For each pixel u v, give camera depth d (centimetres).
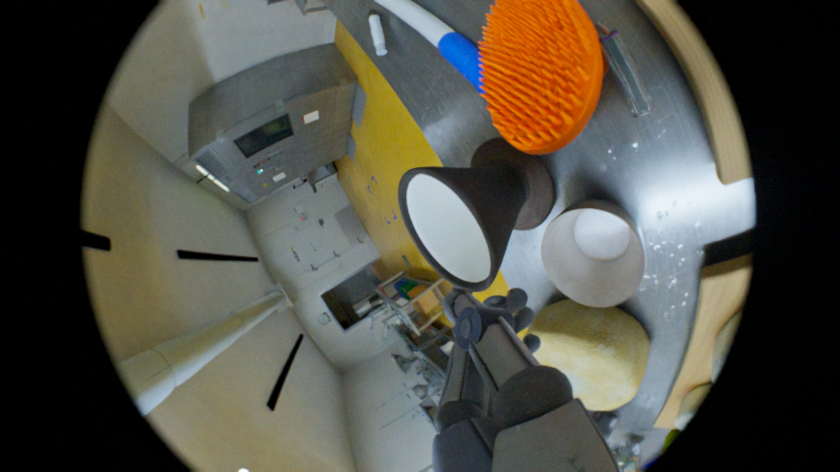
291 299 398.5
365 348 532.5
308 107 196.7
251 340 213.5
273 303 299.9
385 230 417.1
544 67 7.6
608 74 7.7
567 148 14.1
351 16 25.8
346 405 335.2
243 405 102.5
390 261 528.2
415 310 591.5
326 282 536.3
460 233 21.5
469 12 12.9
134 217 62.2
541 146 8.5
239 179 218.2
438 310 397.6
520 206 17.4
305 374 299.3
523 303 10.1
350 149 351.9
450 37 14.1
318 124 240.1
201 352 77.5
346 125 285.2
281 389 185.7
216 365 109.4
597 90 5.4
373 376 428.7
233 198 383.8
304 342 413.4
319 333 494.3
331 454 145.4
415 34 19.5
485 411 5.8
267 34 128.9
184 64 70.3
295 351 319.4
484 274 15.9
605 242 13.9
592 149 12.1
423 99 25.8
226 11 61.2
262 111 156.0
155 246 92.1
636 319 11.9
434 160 175.5
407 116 173.0
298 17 133.9
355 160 361.6
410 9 14.8
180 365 46.2
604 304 11.9
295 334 395.5
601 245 14.4
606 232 13.5
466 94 20.0
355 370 488.6
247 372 153.7
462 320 6.9
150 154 94.9
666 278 8.3
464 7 12.8
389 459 163.6
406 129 185.0
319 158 329.2
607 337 11.8
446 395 5.5
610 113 9.3
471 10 12.6
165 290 88.4
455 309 8.0
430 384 280.3
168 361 37.1
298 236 521.6
